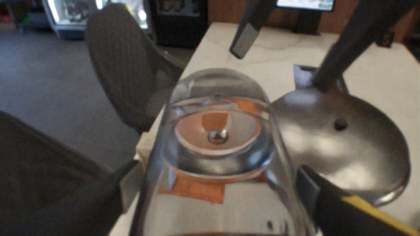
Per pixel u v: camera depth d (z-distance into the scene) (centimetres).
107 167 71.5
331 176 44.7
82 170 68.5
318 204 7.4
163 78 121.0
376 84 74.9
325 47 94.5
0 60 244.6
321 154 48.8
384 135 52.6
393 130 53.8
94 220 6.0
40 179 59.5
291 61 85.4
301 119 56.8
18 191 53.5
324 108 59.8
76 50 254.1
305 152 49.2
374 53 91.9
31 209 56.6
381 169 45.6
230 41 97.9
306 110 59.3
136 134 158.5
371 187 42.6
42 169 59.9
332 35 104.0
